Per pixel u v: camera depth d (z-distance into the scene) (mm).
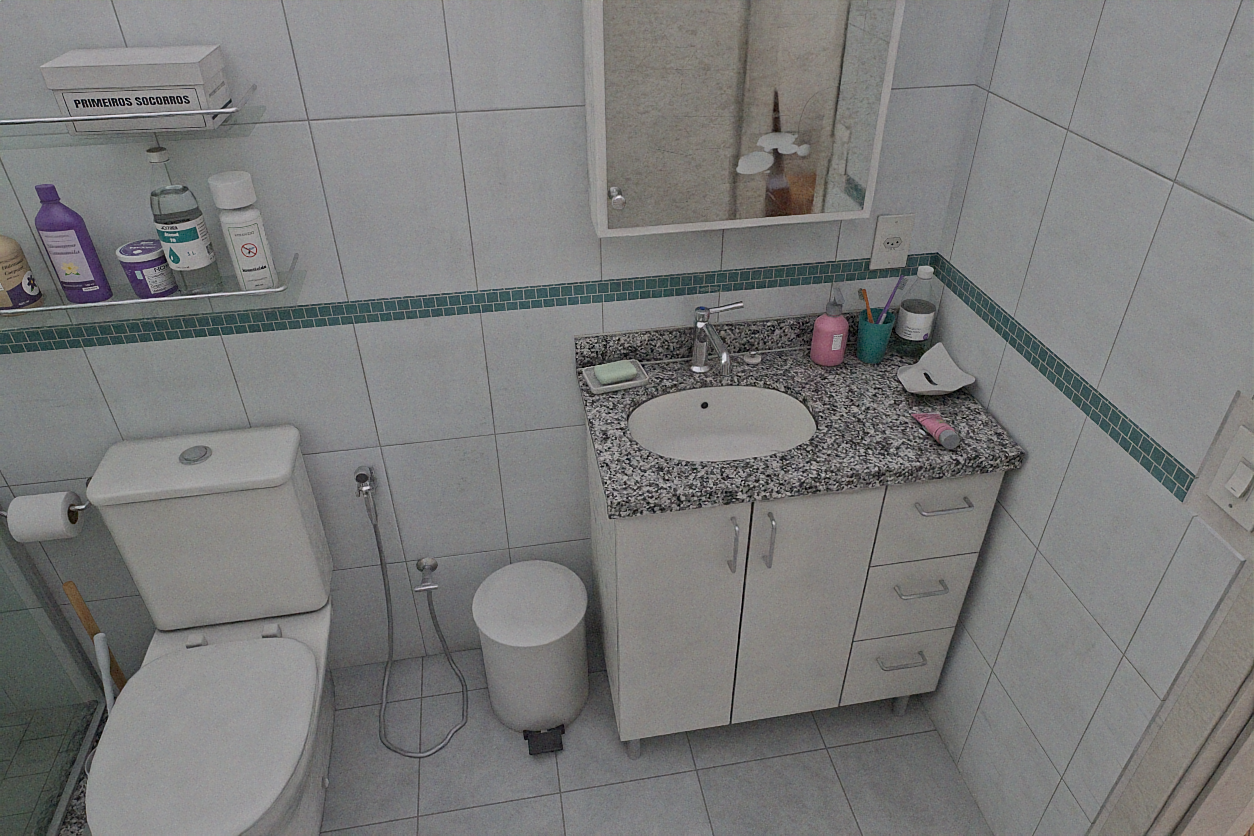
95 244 1503
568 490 2014
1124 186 1266
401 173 1525
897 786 1940
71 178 1434
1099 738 1458
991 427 1622
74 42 1324
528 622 1885
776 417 1792
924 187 1724
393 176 1526
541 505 2026
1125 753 1396
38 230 1404
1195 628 1221
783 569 1650
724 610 1688
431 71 1438
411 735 2056
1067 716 1540
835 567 1673
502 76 1462
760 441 1821
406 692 2159
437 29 1403
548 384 1835
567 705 2032
